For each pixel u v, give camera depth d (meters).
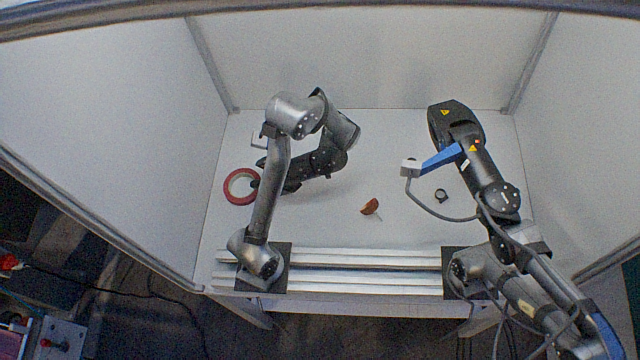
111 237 0.648
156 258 0.799
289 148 0.732
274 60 1.074
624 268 0.942
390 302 0.947
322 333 1.659
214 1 0.229
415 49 1.003
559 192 0.860
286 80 1.143
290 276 0.960
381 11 0.905
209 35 1.001
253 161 1.177
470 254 0.802
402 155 1.140
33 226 2.047
